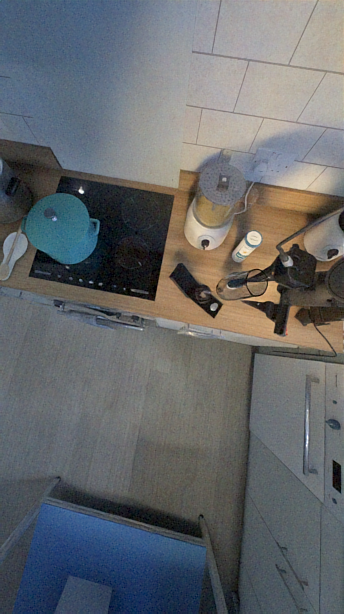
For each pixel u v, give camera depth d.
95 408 1.489
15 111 0.639
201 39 0.413
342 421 0.714
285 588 0.847
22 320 1.621
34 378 1.531
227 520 1.350
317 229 0.691
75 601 1.005
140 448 1.436
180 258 0.754
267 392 1.218
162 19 0.394
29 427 1.463
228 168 0.551
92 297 0.724
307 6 0.351
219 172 0.550
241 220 0.787
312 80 0.439
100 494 1.379
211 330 0.980
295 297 0.291
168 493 1.381
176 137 0.614
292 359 1.043
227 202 0.531
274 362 1.199
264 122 0.533
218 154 0.645
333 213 0.169
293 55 0.409
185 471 1.408
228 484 1.392
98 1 0.388
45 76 0.527
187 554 1.123
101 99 0.553
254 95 0.483
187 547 1.129
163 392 1.512
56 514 1.160
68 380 1.529
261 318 0.709
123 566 1.112
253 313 0.712
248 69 0.442
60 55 0.479
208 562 1.079
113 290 0.723
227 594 1.271
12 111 0.641
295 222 0.785
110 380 1.529
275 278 0.254
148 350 1.574
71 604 0.991
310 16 0.360
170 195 0.802
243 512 1.359
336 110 0.480
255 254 0.758
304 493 0.835
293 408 0.973
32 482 1.393
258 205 0.800
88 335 1.597
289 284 0.255
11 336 1.595
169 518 1.352
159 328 1.609
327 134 0.532
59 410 1.486
